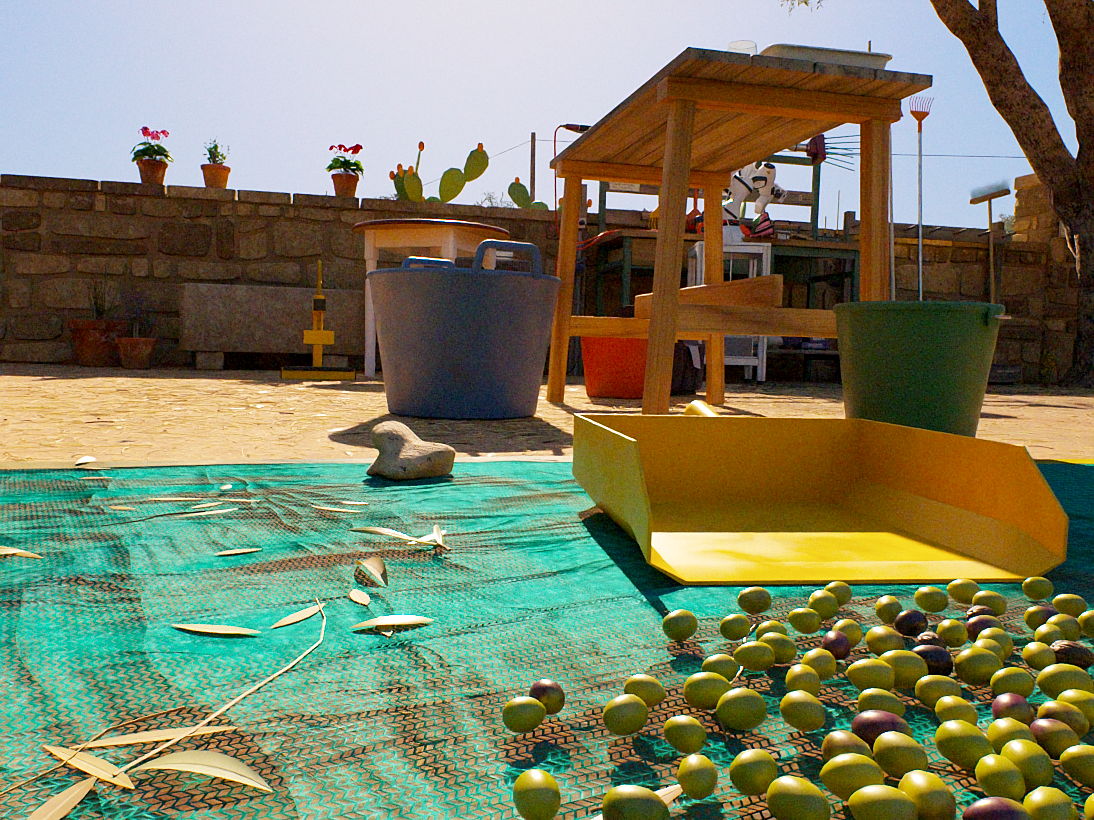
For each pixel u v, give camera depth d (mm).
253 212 5225
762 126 2169
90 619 476
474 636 482
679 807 297
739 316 1879
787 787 282
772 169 5056
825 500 907
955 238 6232
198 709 365
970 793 312
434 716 377
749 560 644
